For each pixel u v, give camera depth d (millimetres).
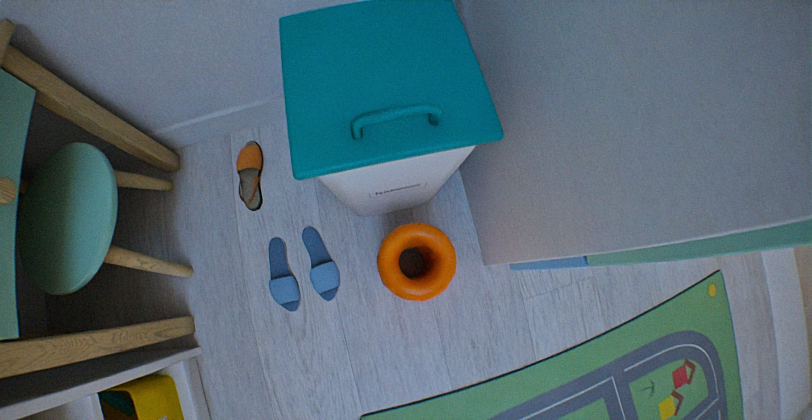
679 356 622
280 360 602
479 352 624
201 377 580
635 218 221
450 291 651
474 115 330
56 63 335
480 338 631
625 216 232
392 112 289
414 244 538
